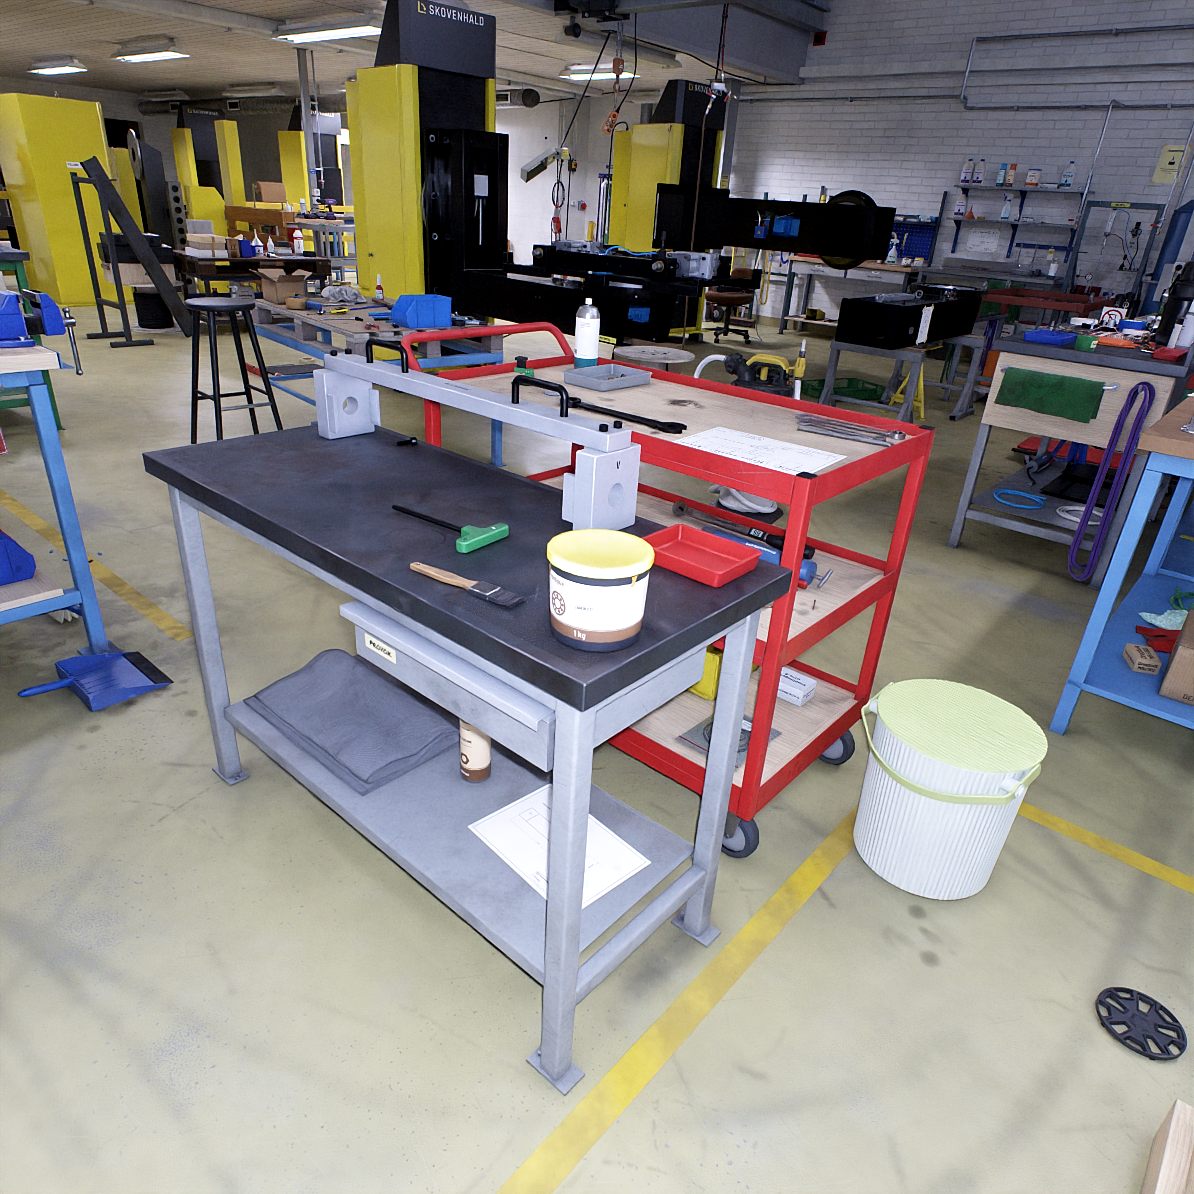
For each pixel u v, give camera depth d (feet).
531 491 5.158
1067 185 25.521
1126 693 7.389
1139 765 7.416
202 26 26.922
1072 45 24.829
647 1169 4.064
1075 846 6.387
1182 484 9.525
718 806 4.874
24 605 7.354
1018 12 25.451
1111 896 5.929
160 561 10.024
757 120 31.810
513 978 5.005
